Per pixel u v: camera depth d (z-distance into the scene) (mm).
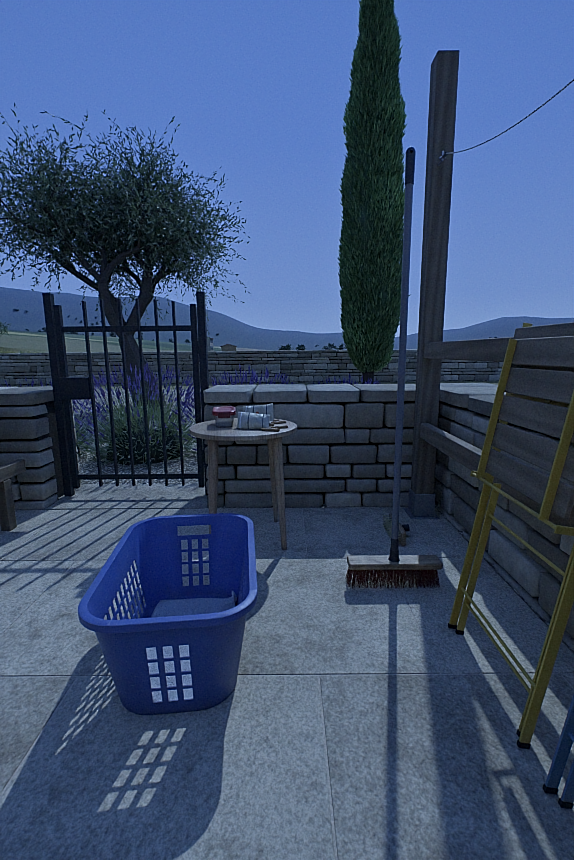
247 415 1705
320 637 1206
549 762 834
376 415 2122
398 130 7935
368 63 7835
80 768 831
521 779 802
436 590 1437
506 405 1040
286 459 2182
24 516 2129
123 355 2267
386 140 7873
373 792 781
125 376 2288
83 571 1585
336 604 1363
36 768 832
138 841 706
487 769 821
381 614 1309
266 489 2201
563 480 1178
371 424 2131
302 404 2128
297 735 898
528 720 850
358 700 987
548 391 884
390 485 2194
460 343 1515
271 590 1446
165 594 1388
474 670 1076
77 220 5989
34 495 2211
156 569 1375
